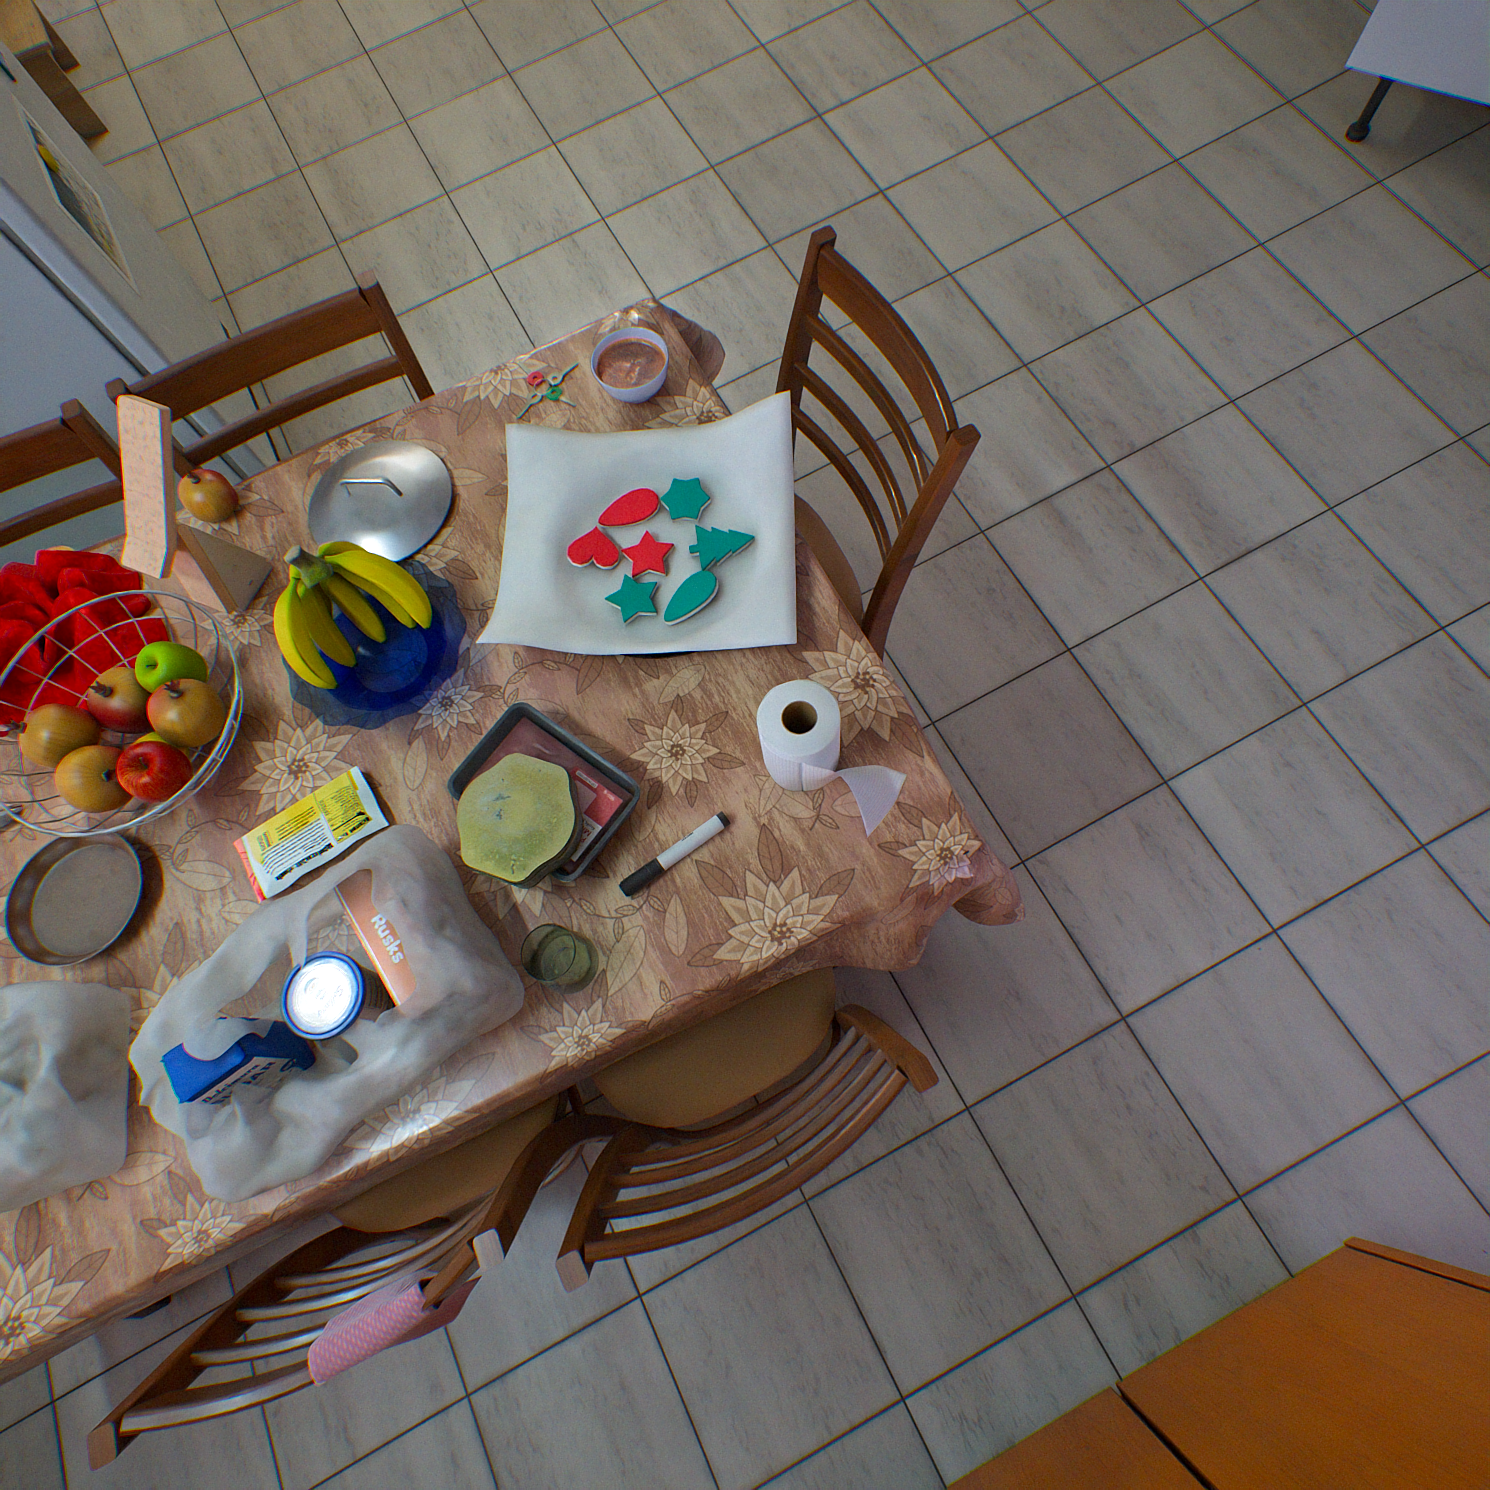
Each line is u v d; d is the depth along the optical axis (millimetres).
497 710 1254
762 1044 1384
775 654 1241
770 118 2668
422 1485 1629
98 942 1190
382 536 1338
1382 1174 1644
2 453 1377
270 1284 1177
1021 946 1834
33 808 1272
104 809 1166
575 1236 945
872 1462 1575
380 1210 1361
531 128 2749
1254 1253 1622
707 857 1158
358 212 2701
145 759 1147
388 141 2788
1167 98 2542
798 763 1069
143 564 1191
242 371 1432
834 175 2570
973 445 1188
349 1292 1118
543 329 2486
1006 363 2304
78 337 1727
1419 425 2134
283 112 2873
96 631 1291
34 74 2736
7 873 1243
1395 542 2043
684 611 1248
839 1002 1833
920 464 1318
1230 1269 1618
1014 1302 1632
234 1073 998
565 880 1117
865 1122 939
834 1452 1585
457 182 2704
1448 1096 1675
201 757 1274
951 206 2492
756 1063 1378
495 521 1357
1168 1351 1494
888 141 2593
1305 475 2120
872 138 2603
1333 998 1747
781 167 2600
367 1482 1639
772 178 2589
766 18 2807
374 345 2525
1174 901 1834
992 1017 1795
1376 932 1778
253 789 1250
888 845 1140
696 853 1161
